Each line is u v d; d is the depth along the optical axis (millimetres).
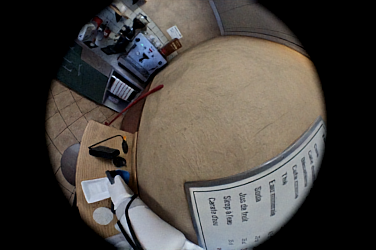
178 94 274
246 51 167
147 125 318
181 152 173
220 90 178
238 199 60
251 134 104
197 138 165
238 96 144
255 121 106
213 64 243
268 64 97
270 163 56
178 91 283
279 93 74
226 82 176
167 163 181
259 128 97
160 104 322
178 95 271
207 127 162
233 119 135
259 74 118
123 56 368
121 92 589
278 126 69
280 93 72
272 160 55
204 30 449
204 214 70
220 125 147
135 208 50
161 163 192
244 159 96
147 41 321
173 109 252
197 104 203
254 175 66
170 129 223
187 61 407
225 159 116
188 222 74
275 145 65
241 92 142
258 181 56
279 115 71
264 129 89
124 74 462
